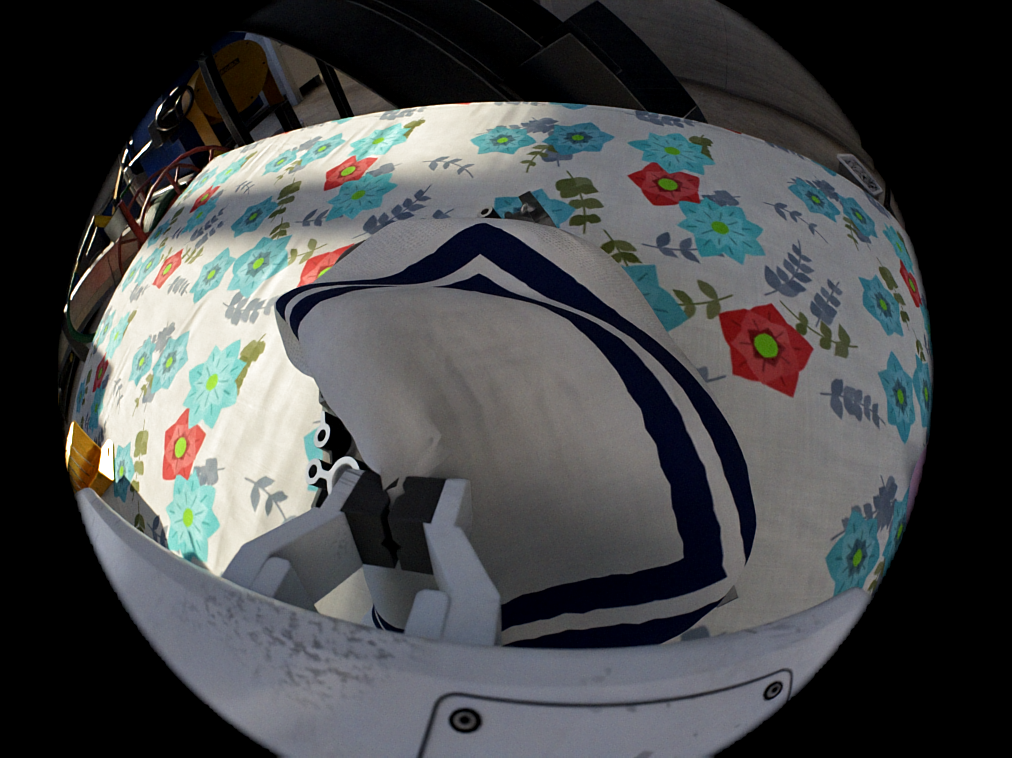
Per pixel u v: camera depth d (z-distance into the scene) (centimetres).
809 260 23.5
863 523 14.4
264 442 23.8
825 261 23.2
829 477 16.6
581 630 13.0
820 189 27.2
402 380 10.4
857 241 23.6
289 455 23.1
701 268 24.5
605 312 16.8
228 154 54.9
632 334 15.4
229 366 27.7
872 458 16.0
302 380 25.6
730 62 171.9
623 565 12.5
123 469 25.3
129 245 127.2
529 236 18.5
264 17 58.4
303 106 295.6
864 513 14.7
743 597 15.1
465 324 13.1
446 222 19.7
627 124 34.5
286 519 21.1
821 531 15.4
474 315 13.4
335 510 7.8
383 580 10.4
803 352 20.4
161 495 23.2
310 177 39.4
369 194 34.6
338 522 7.7
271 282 31.3
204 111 109.6
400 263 19.1
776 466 17.8
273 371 26.5
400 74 87.6
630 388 13.2
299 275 30.9
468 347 12.7
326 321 11.9
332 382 10.5
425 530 7.5
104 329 39.1
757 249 24.6
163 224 48.4
